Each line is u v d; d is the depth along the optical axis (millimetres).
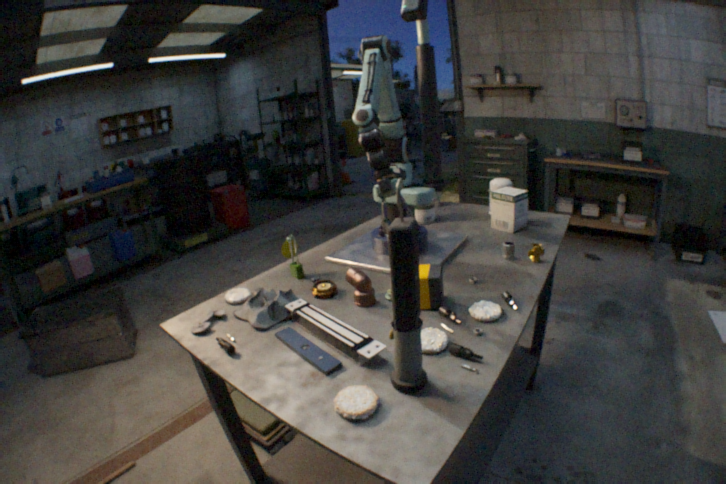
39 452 1052
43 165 4123
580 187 3258
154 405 1547
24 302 2310
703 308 1737
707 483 702
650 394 1265
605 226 2768
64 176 4472
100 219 4758
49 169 4223
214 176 6227
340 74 9232
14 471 876
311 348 666
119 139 5161
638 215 2718
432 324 727
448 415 489
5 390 1398
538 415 1359
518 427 1320
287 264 1087
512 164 3162
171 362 1913
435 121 957
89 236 4554
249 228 4413
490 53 3366
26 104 3653
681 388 1218
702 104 2194
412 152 9905
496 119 3582
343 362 636
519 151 3116
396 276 486
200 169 3919
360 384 576
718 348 1352
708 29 1884
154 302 2662
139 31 3503
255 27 4939
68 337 1685
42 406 1367
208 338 725
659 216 2409
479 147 3303
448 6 3426
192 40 4891
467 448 1052
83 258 2824
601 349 1675
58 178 4226
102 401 1517
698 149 2353
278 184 6289
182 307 2573
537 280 847
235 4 3524
